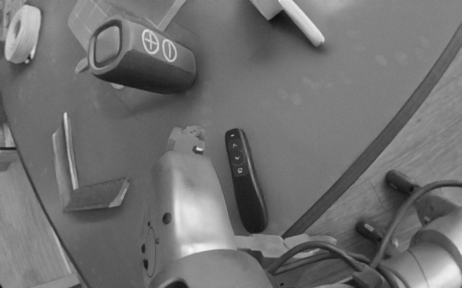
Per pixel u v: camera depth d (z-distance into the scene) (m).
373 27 0.317
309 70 0.351
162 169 0.160
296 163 0.355
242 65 0.390
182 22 0.434
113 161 0.488
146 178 0.454
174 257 0.119
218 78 0.404
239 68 0.391
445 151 0.947
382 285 0.098
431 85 0.287
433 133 0.972
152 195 0.157
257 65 0.380
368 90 0.321
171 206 0.135
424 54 0.290
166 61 0.338
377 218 1.057
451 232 0.102
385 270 0.100
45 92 0.601
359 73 0.325
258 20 0.381
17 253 2.363
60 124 0.565
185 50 0.382
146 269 0.143
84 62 0.343
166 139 0.439
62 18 0.590
